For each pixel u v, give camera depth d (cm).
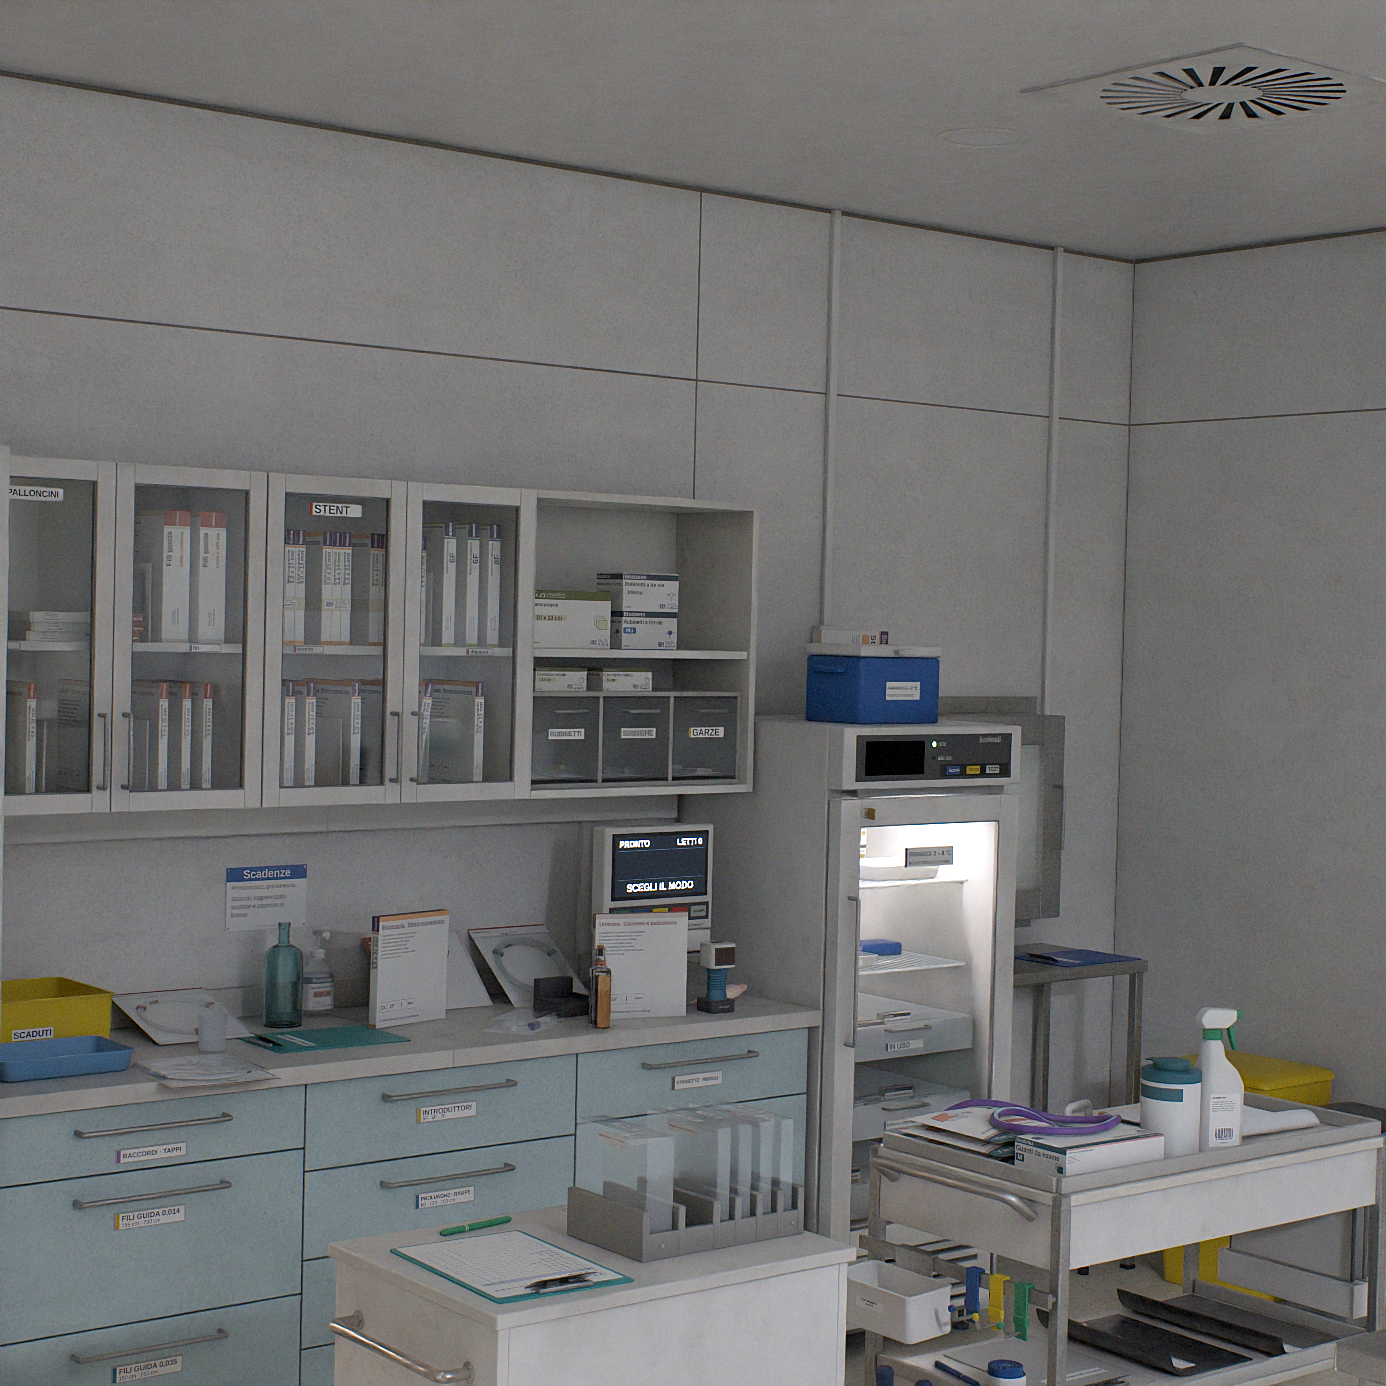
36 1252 469.8
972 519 705.4
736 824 618.3
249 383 557.9
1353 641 680.6
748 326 650.0
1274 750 702.2
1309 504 692.6
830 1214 589.8
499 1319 326.7
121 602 499.2
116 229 536.1
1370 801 676.0
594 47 484.5
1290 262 698.0
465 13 459.7
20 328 523.1
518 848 609.6
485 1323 328.6
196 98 542.4
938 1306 414.6
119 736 500.1
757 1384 357.3
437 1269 347.8
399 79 517.9
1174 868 731.5
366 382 577.2
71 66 513.3
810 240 662.6
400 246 581.6
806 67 497.4
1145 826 740.6
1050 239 708.8
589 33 473.0
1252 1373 435.4
